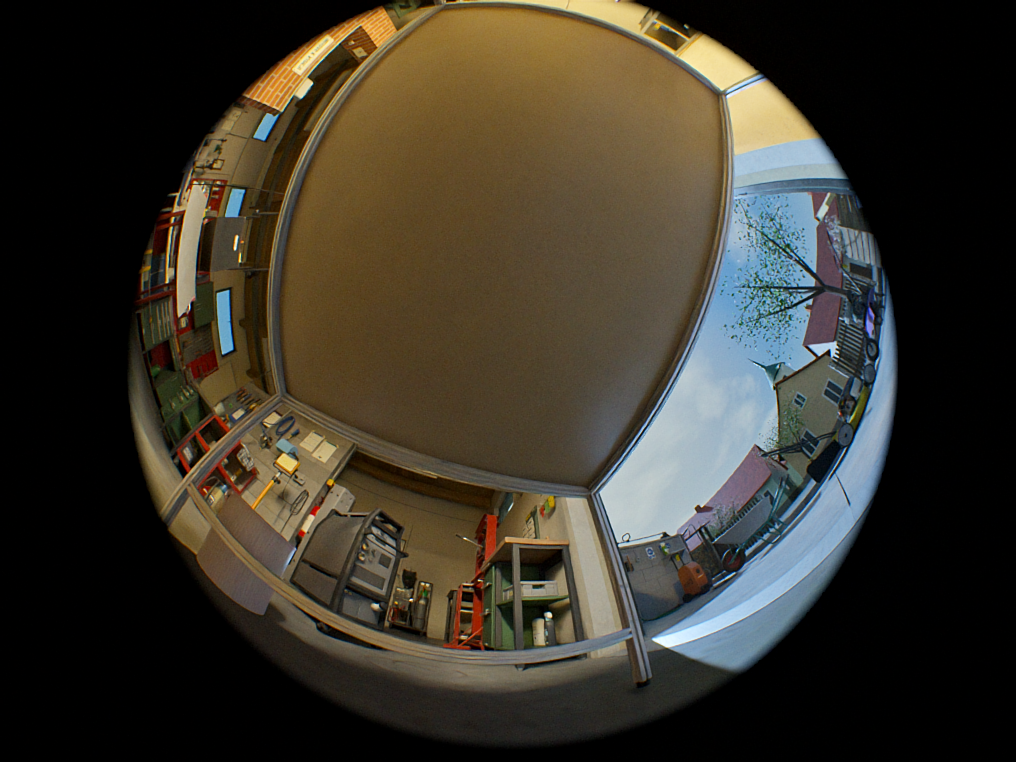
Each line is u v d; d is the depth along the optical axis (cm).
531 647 52.9
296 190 28.1
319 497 136.8
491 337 49.4
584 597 77.6
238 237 47.5
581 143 31.5
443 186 35.8
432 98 23.8
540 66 18.8
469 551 320.4
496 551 122.1
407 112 25.1
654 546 220.9
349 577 51.8
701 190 32.9
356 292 43.8
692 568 131.4
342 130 23.4
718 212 34.6
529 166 34.6
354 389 53.9
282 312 43.3
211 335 145.2
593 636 50.0
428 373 52.4
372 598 51.9
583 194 37.1
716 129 19.6
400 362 51.1
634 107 23.8
